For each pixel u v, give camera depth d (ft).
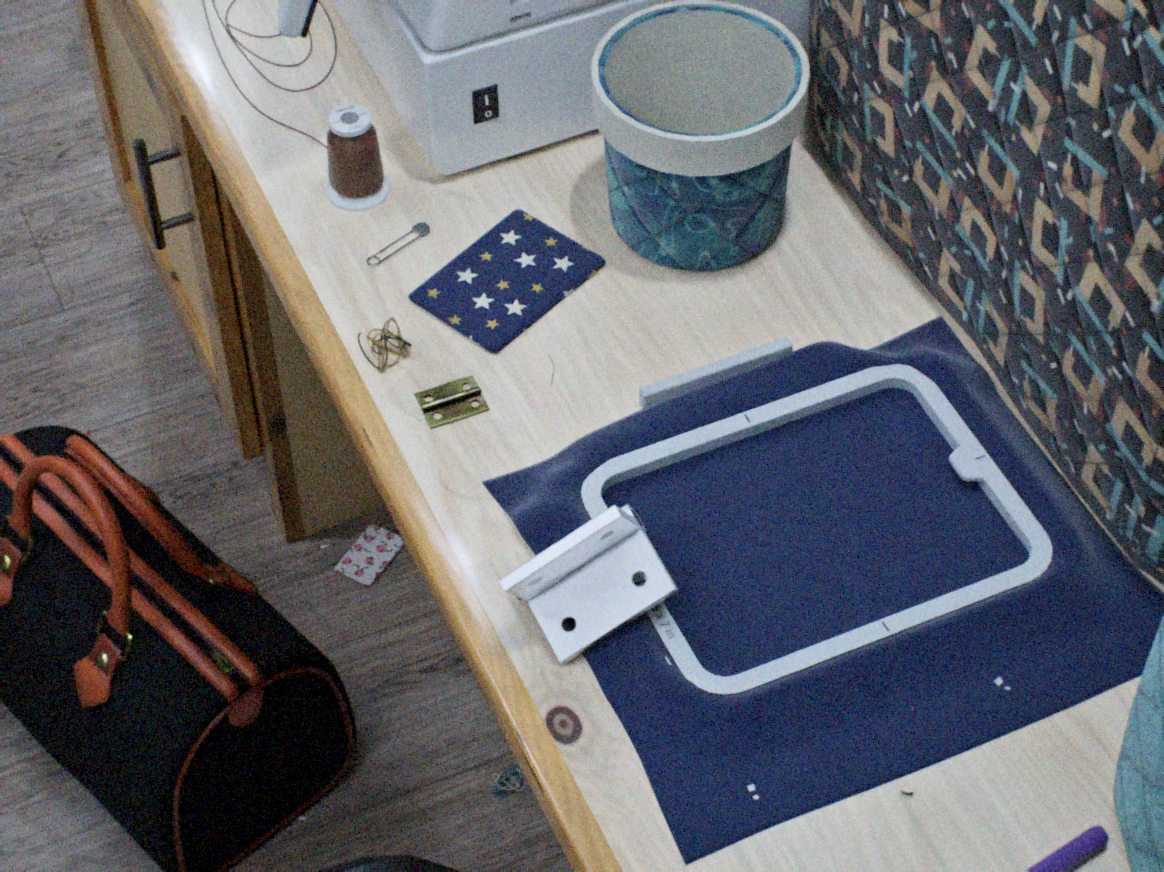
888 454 4.564
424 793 7.007
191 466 7.867
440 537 4.448
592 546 4.194
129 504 6.330
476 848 6.880
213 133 5.214
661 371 4.720
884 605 4.324
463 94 4.930
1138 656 4.239
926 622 4.260
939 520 4.454
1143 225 3.936
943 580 4.360
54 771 7.079
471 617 4.323
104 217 8.669
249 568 7.578
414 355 4.760
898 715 4.163
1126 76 3.878
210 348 7.494
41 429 6.992
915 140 4.621
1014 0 4.143
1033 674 4.216
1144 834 3.828
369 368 4.738
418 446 4.599
